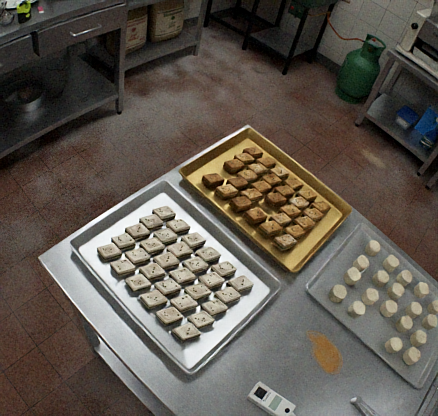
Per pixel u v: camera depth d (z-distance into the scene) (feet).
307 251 3.140
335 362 2.602
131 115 7.793
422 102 8.967
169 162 7.199
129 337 2.467
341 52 9.911
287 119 8.641
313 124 8.730
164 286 2.634
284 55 9.508
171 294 2.679
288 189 3.378
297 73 10.004
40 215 6.017
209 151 3.455
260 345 2.600
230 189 3.253
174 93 8.467
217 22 11.057
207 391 2.345
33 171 6.510
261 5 10.788
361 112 8.713
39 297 5.211
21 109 6.415
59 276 2.618
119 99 7.389
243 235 3.124
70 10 4.938
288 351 2.605
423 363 2.683
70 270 2.664
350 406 2.411
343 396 2.452
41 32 4.749
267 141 3.686
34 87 6.943
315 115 8.966
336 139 8.574
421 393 2.526
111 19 5.577
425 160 8.106
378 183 7.982
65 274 2.637
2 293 5.102
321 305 2.869
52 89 7.043
